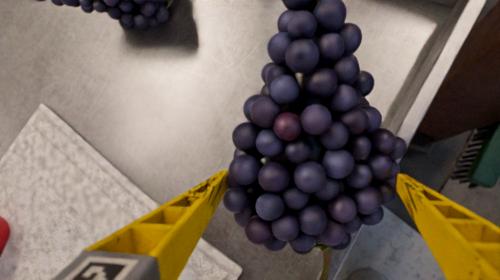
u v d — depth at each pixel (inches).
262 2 13.04
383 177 5.80
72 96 14.55
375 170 5.75
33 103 15.01
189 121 13.03
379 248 41.68
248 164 5.51
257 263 11.61
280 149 5.37
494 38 16.34
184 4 13.88
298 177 5.22
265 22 12.88
